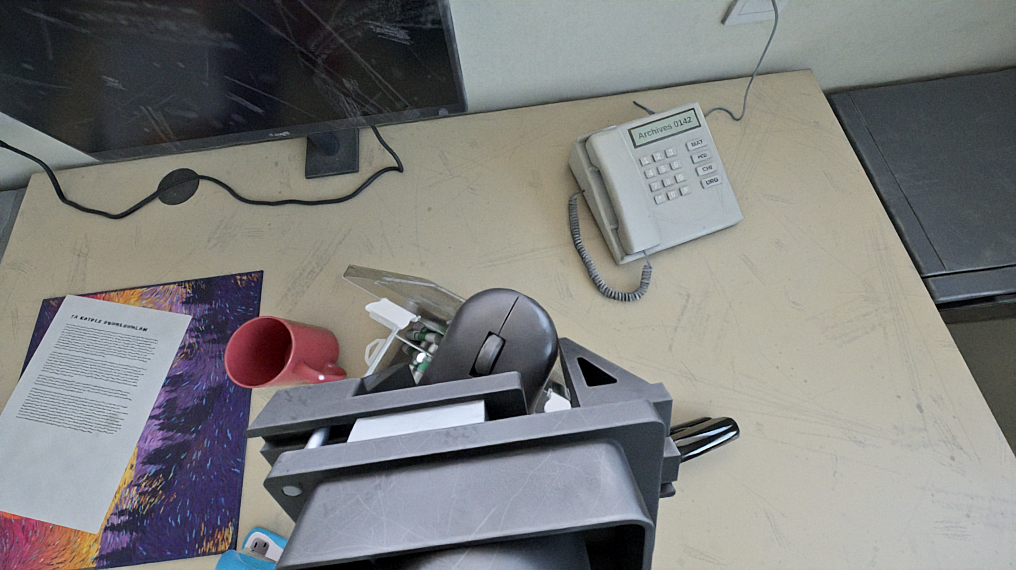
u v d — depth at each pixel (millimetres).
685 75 562
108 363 458
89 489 411
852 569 357
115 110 351
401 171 520
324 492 80
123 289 490
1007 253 519
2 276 509
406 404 96
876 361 417
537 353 138
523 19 437
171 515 399
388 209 513
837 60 572
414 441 84
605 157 424
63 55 292
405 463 82
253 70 327
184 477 411
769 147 515
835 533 367
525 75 522
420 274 479
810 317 437
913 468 382
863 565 358
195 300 480
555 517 66
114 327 473
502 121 553
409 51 329
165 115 364
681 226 458
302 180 536
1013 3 507
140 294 486
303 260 494
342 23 296
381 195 521
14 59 290
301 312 470
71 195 548
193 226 520
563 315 452
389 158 541
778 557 363
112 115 356
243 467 413
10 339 478
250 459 417
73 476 417
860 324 431
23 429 437
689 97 550
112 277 500
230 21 283
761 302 445
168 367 452
